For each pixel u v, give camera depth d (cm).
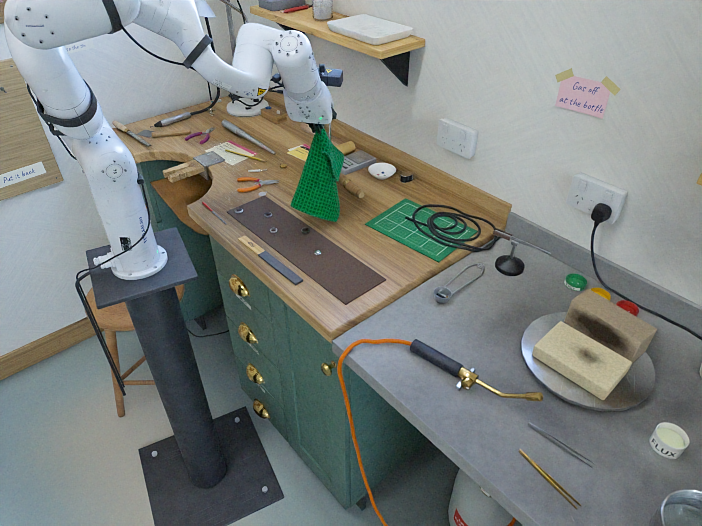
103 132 104.7
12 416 199.5
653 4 93.0
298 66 96.2
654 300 114.7
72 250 207.6
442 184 150.3
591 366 97.0
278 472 181.6
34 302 207.6
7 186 179.4
